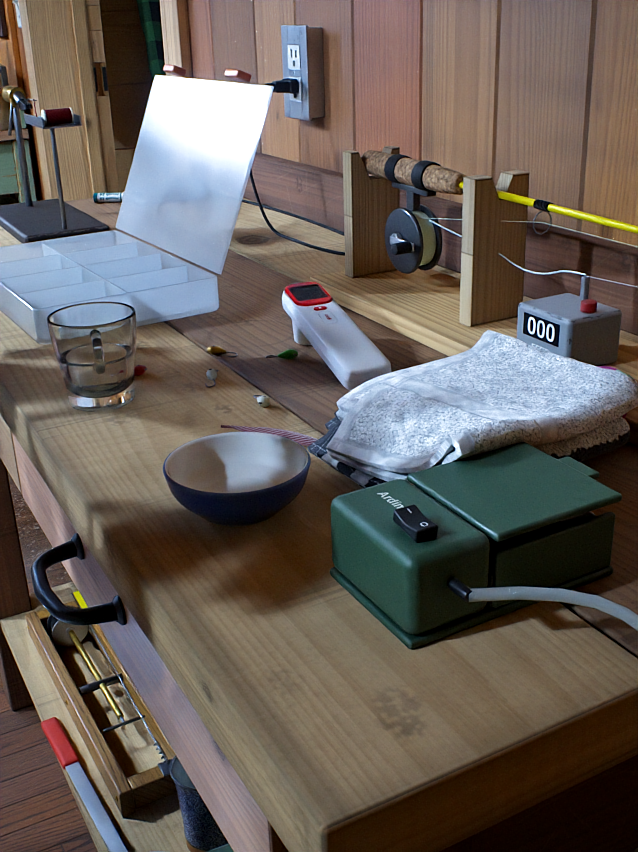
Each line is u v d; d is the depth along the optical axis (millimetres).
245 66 1437
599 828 511
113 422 697
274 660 438
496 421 527
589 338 707
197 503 532
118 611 653
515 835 475
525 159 944
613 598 475
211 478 588
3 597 1605
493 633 452
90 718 1323
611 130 838
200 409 715
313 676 427
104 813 1196
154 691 628
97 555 588
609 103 833
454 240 1038
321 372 779
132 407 722
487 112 978
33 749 1601
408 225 897
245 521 542
